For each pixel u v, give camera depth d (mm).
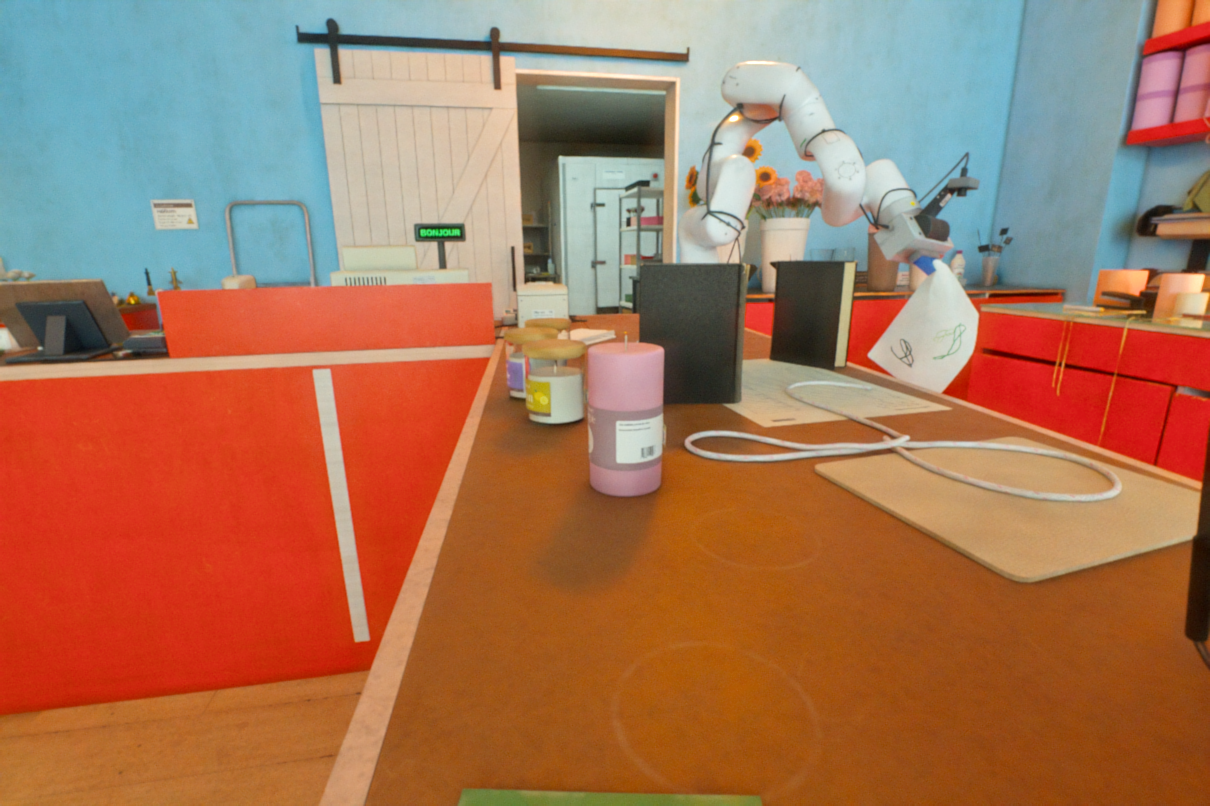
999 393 2082
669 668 290
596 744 244
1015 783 221
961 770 228
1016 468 540
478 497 500
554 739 247
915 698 266
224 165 2870
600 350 483
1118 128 3025
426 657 299
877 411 755
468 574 378
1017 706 260
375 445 1372
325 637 1479
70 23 2581
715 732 250
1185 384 1495
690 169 3032
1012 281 3748
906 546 407
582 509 474
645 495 500
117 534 1303
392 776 229
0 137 2640
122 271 2900
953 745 240
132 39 2649
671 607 340
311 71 2839
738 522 448
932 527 426
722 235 1227
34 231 2772
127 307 2724
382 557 1452
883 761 233
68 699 1382
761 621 326
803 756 236
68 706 1387
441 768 233
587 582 368
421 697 271
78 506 1269
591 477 515
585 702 268
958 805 213
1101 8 3051
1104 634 307
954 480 514
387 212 3032
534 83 3223
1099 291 2101
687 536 427
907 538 418
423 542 421
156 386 1237
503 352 1255
